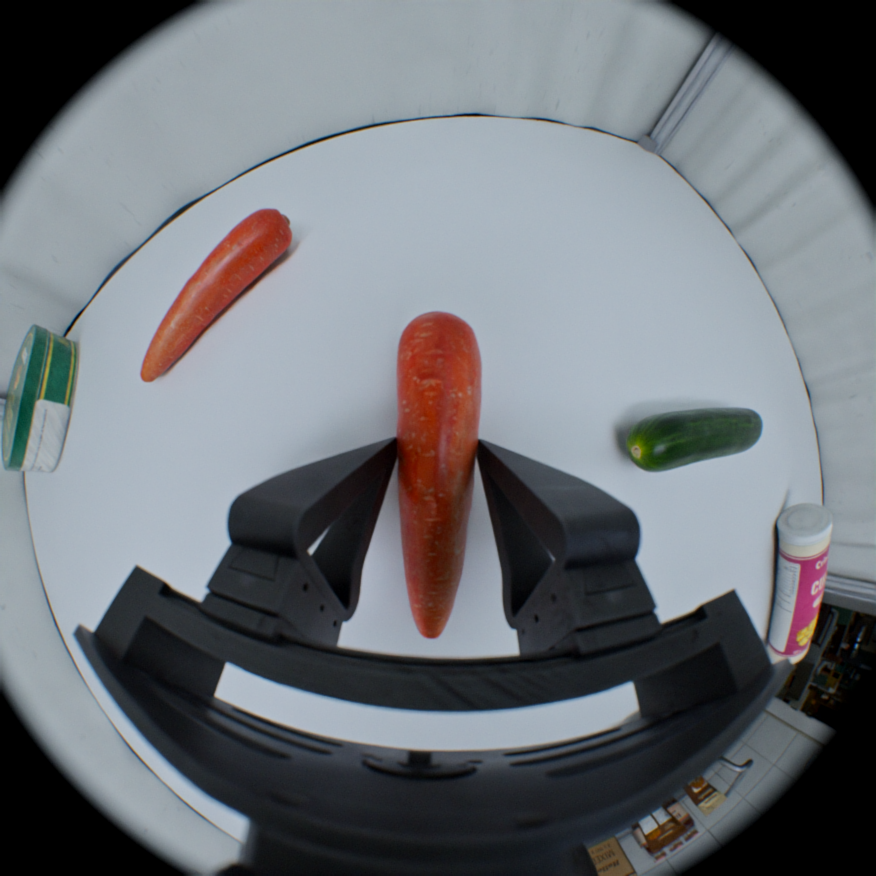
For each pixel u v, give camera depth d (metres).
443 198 0.157
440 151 0.167
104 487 0.121
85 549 0.110
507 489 0.078
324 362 0.138
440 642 0.123
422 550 0.100
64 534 0.108
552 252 0.154
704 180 0.177
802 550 0.090
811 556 0.078
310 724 0.110
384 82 0.120
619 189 0.175
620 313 0.150
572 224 0.159
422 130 0.174
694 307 0.158
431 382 0.098
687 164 0.184
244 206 0.154
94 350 0.133
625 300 0.152
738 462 0.143
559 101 0.161
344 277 0.145
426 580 0.100
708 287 0.165
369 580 0.126
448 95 0.152
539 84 0.134
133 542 0.118
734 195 0.144
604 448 0.139
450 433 0.097
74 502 0.115
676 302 0.157
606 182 0.175
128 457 0.126
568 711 0.117
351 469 0.072
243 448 0.131
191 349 0.137
